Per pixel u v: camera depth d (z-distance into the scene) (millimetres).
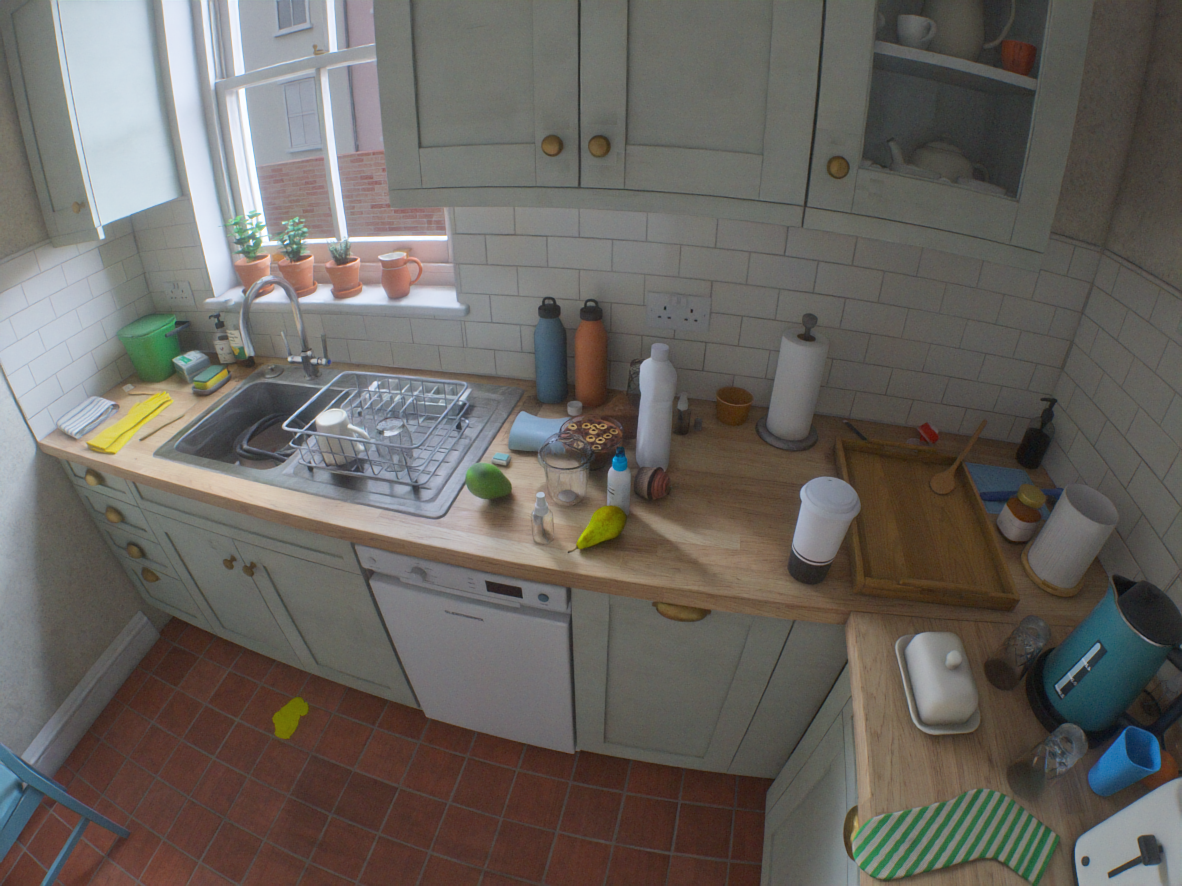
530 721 1324
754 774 1271
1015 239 704
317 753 1431
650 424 1039
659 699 1149
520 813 1334
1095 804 486
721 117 735
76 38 828
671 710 1167
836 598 841
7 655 1075
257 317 1519
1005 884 437
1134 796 477
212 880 1047
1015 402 1157
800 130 711
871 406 1266
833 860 688
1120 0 618
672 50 693
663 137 770
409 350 1469
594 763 1468
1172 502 673
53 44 787
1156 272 736
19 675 1108
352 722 1535
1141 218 766
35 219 1068
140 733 1371
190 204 1340
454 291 1433
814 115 710
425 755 1466
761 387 1308
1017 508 910
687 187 799
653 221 1148
